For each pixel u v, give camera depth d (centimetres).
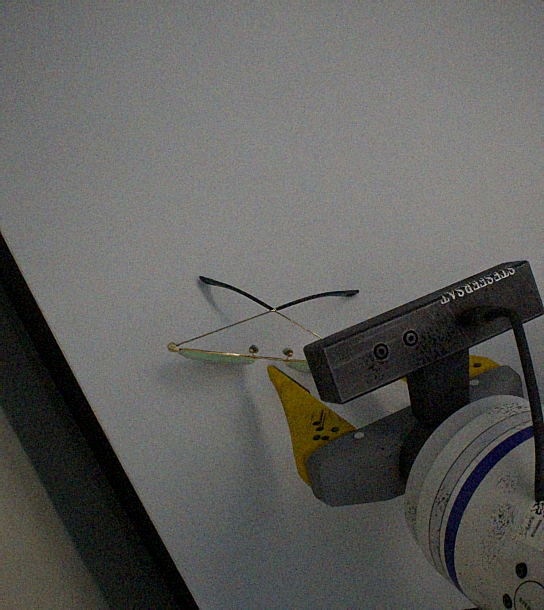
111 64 81.9
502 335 76.0
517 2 83.2
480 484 49.8
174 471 73.6
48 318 76.5
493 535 48.0
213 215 78.5
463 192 78.9
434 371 55.6
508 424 51.8
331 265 77.4
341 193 78.9
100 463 149.1
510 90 81.1
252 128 80.4
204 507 72.9
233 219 78.4
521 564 45.9
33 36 82.7
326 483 59.1
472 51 82.0
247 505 72.9
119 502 145.9
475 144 79.9
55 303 76.8
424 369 55.2
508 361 75.5
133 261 77.6
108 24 82.9
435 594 71.2
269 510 72.8
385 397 74.8
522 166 79.4
